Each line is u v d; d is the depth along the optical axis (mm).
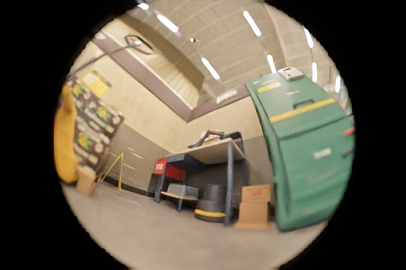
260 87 974
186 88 3820
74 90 226
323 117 335
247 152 1400
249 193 723
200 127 2568
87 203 168
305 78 540
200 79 5371
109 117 550
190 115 3322
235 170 1365
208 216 711
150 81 2227
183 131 2944
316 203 190
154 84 2337
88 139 374
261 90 937
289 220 249
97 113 455
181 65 4004
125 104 1592
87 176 276
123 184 1223
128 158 1464
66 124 160
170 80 3087
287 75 705
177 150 2554
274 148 570
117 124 609
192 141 2444
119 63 1378
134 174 1469
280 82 800
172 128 2611
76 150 271
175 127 2713
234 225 547
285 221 275
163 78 2806
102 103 494
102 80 1072
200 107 3194
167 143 2347
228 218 576
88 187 256
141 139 1797
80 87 277
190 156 1415
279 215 322
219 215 709
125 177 1303
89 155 362
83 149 326
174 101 2895
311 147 358
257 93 955
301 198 269
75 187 178
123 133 1484
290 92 631
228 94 2590
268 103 755
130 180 1363
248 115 1771
